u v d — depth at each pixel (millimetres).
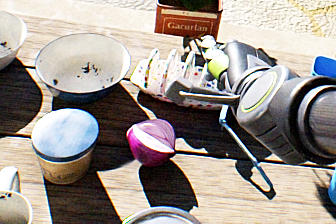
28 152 732
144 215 527
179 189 735
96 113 820
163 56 973
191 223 532
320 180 805
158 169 756
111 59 902
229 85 504
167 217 533
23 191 680
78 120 708
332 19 2667
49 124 691
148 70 855
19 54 893
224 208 725
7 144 735
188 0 1042
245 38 1341
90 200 690
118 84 831
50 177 688
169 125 758
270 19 2537
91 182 713
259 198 752
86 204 684
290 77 402
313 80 363
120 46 890
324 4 2781
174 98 414
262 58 562
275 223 723
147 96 876
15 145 737
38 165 718
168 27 1098
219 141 827
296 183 790
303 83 360
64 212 668
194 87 434
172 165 767
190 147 803
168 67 852
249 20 2489
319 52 1361
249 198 748
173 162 772
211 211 716
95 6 1314
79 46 894
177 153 795
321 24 2603
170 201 716
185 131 829
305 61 1058
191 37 1123
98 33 988
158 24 1091
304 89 358
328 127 318
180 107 871
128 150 773
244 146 788
